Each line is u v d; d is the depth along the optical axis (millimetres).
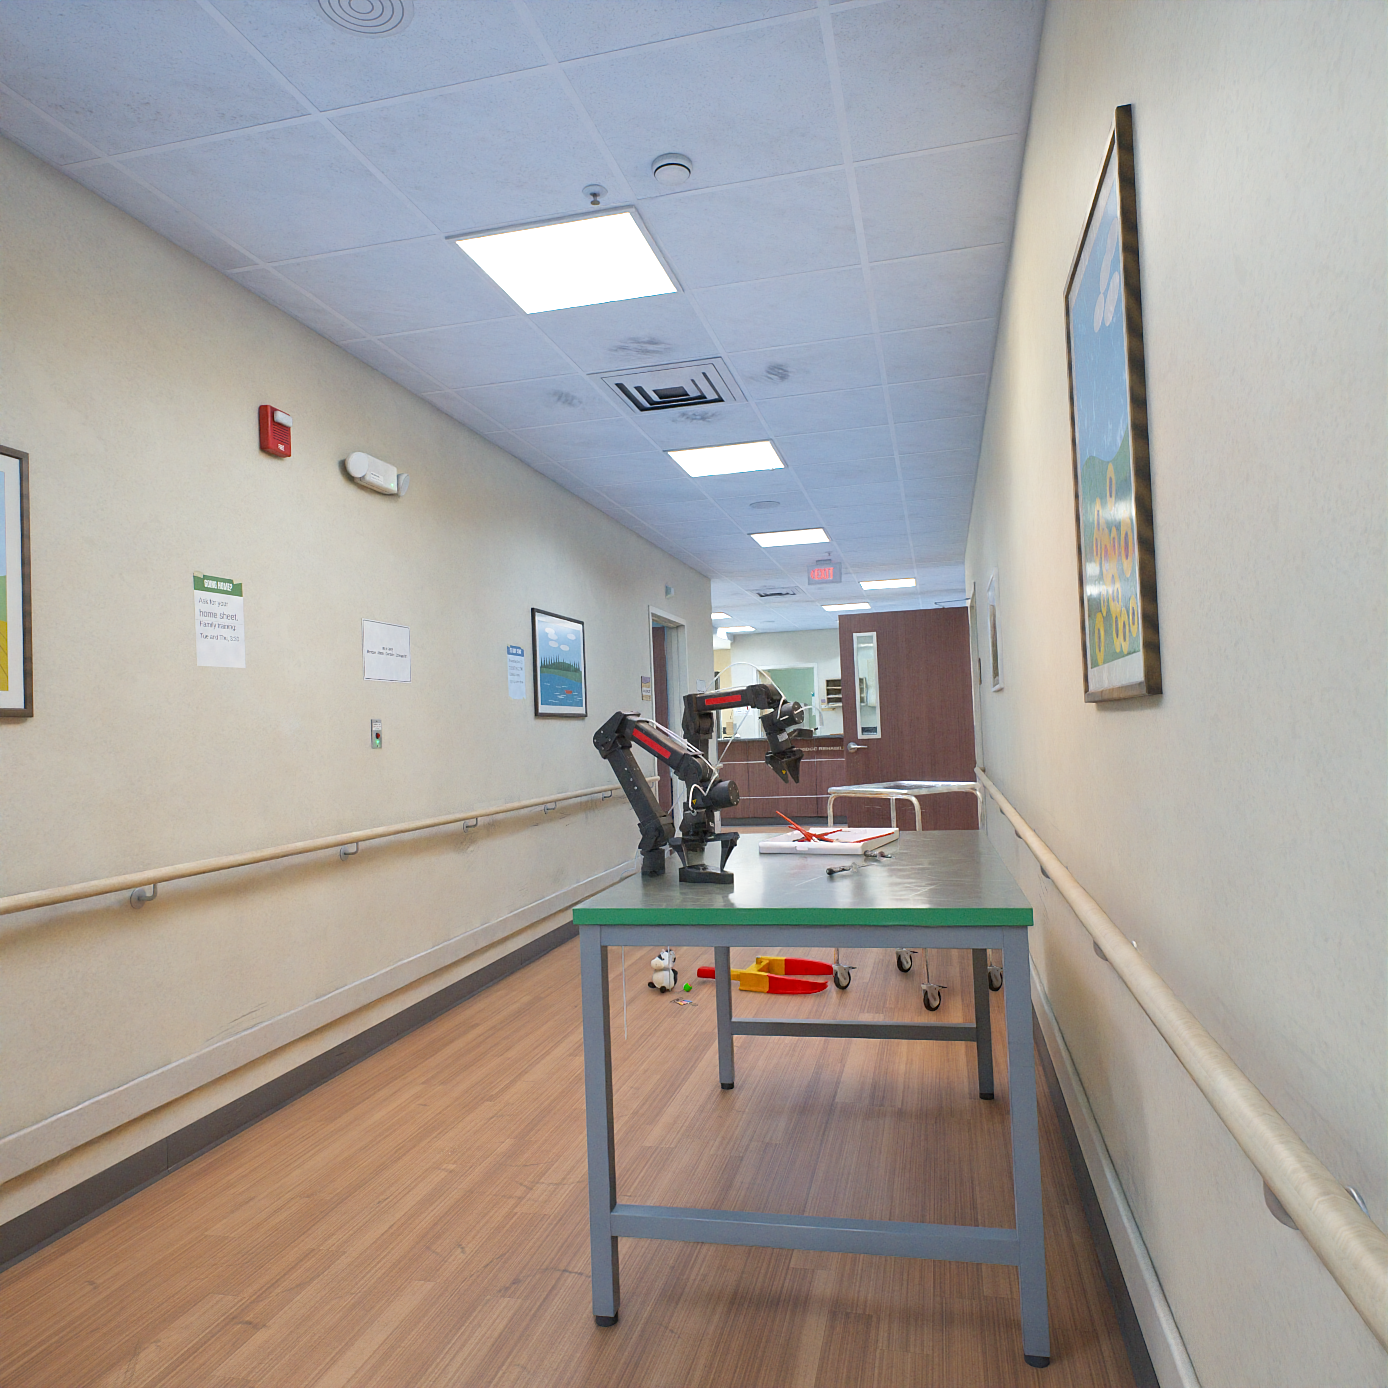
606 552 6864
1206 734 1127
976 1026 3132
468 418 4750
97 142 2514
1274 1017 938
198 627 3034
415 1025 4140
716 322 3752
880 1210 2437
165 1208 2606
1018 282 3026
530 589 5541
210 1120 2987
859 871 2380
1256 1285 1042
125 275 2827
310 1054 3467
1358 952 737
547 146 2599
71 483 2615
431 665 4418
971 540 7515
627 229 3022
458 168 2683
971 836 3018
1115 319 1472
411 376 4181
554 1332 1991
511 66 2287
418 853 4234
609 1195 2009
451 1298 2128
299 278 3274
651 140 2591
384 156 2616
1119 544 1522
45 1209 2442
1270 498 879
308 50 2211
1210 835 1131
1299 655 827
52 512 2554
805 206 2947
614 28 2178
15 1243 2361
